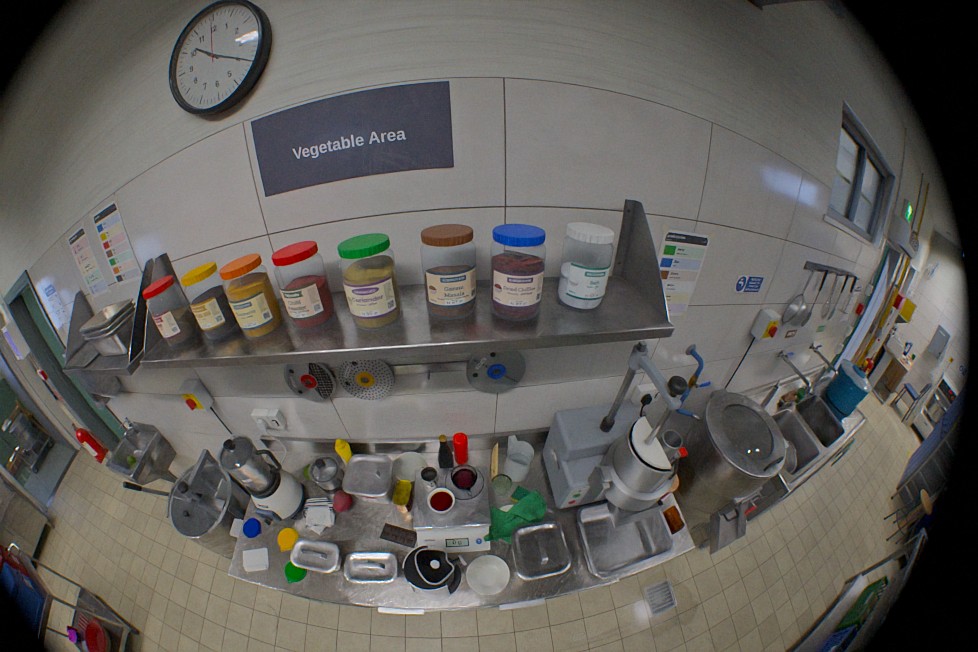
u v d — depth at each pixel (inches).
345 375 35.38
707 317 33.57
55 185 12.96
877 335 39.07
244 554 29.74
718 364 39.96
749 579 34.79
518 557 27.28
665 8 11.66
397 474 42.49
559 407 42.45
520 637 40.95
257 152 19.99
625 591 45.04
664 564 47.60
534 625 42.84
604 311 23.60
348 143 20.83
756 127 17.18
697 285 30.39
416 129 20.63
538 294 22.07
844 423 31.00
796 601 21.48
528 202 24.89
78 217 17.52
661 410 45.98
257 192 22.40
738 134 18.34
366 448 45.24
